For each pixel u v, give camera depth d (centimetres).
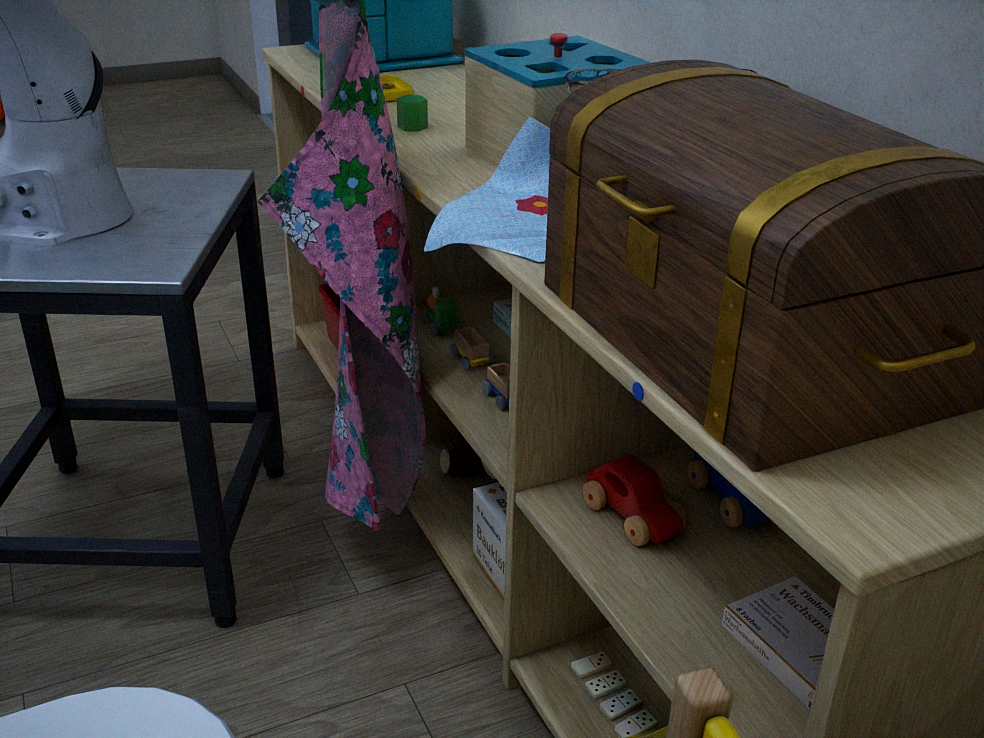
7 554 137.8
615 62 127.7
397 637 142.6
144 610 146.6
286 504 167.8
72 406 167.7
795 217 67.8
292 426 187.5
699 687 62.3
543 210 116.5
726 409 75.9
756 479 73.9
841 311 70.3
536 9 161.1
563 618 132.6
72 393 196.3
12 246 125.3
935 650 74.7
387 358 148.7
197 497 132.3
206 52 392.5
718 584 105.5
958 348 72.6
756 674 95.1
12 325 219.5
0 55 118.1
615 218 85.7
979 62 90.4
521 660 131.7
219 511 134.9
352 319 143.0
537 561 125.6
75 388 197.9
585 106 89.6
